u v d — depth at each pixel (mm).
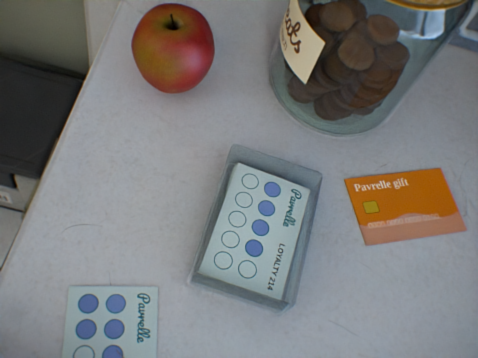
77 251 341
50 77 595
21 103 573
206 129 403
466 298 377
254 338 336
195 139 397
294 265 364
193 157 389
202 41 373
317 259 369
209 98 417
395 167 419
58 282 329
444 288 377
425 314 365
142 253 348
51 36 609
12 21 600
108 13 522
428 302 370
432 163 428
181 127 399
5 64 592
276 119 419
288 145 410
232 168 391
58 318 320
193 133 399
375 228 389
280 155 404
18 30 611
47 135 560
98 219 353
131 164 377
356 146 422
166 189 373
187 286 343
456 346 358
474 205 416
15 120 562
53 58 643
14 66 593
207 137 400
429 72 475
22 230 341
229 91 424
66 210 352
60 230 345
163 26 372
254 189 368
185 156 388
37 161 544
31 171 538
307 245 373
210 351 327
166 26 376
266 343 336
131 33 433
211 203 374
